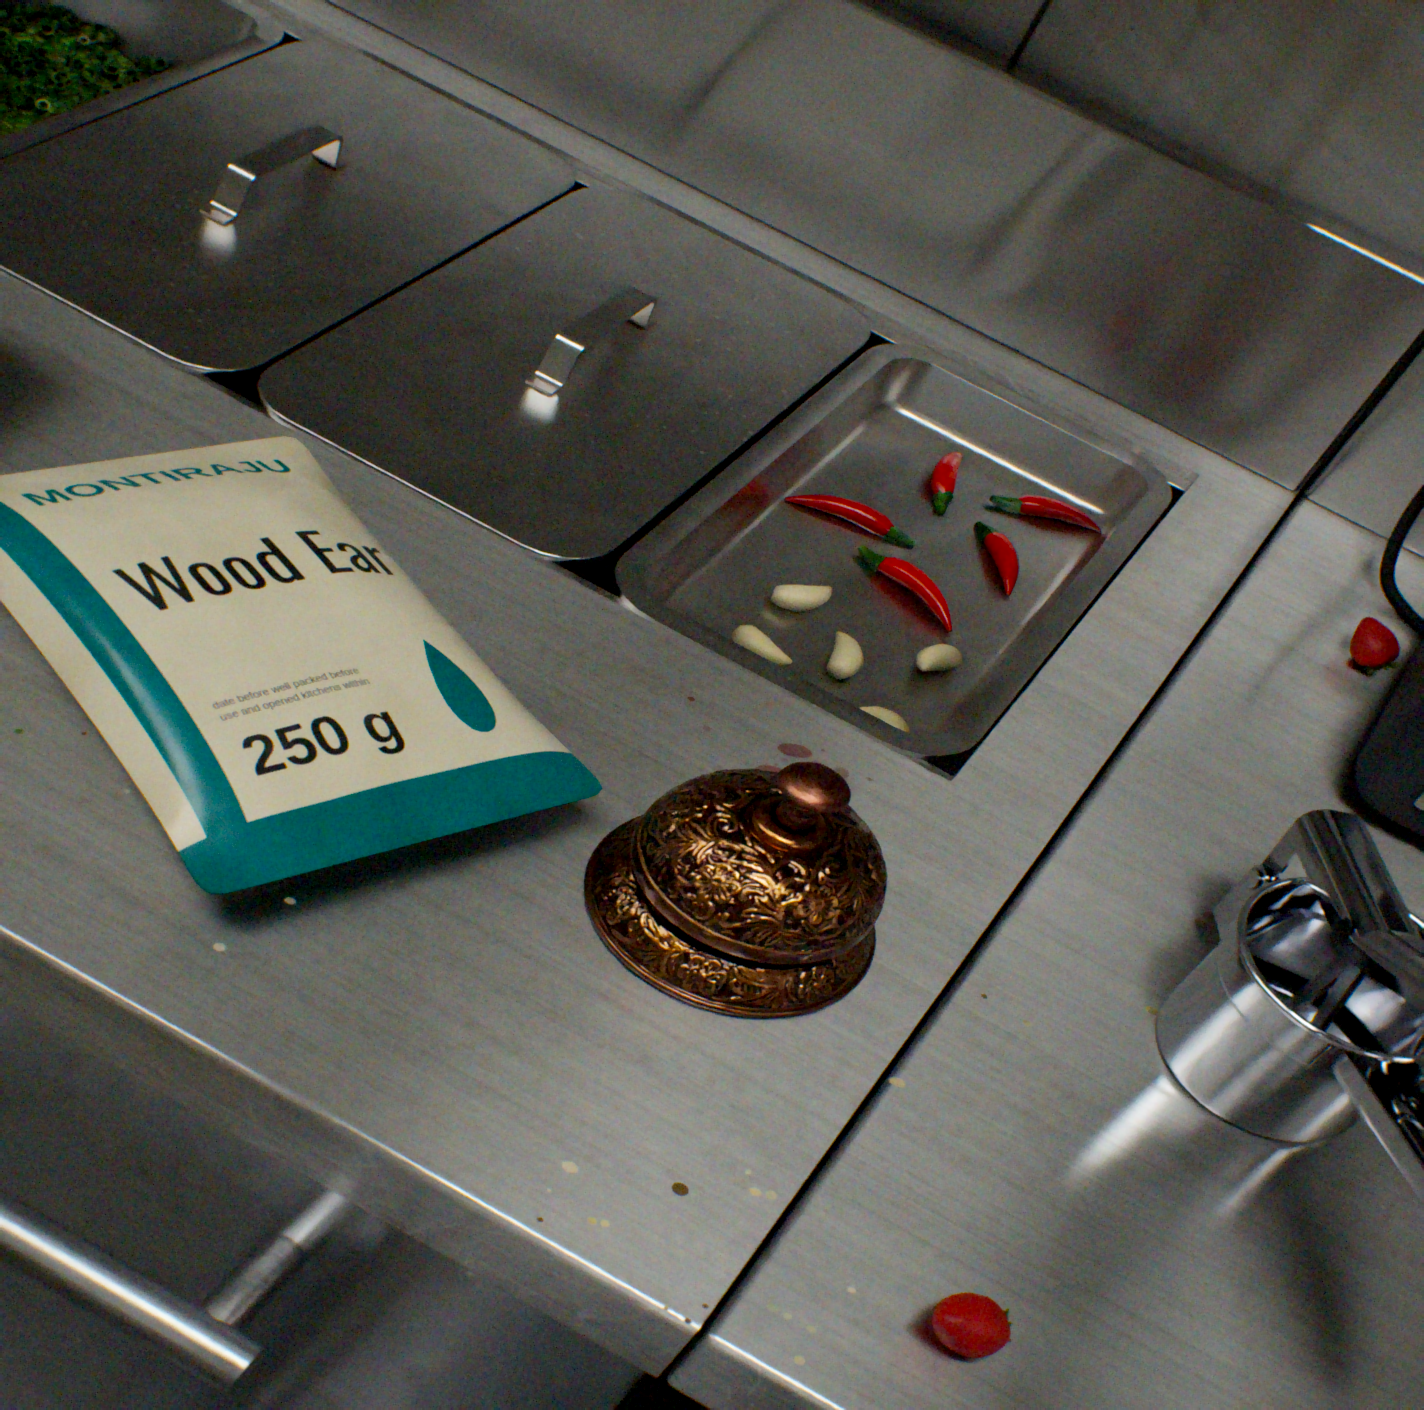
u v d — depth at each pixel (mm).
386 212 1152
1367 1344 807
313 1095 748
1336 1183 860
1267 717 1066
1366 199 1136
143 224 1080
